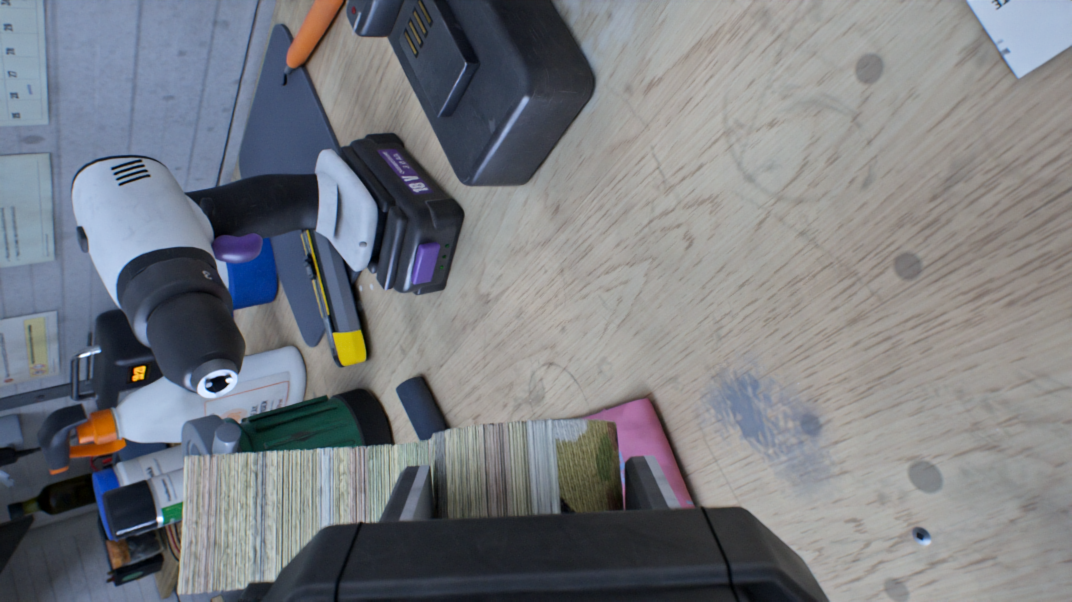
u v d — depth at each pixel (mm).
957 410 295
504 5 405
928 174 286
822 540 356
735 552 147
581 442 216
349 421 695
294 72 720
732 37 342
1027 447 277
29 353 1104
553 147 454
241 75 817
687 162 376
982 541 297
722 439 393
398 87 583
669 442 424
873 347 317
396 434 708
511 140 422
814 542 360
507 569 144
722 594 139
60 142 780
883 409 319
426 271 548
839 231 319
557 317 482
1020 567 287
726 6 341
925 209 290
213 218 494
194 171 913
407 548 153
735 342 374
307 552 156
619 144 410
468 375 583
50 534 1801
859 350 323
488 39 405
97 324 1035
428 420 613
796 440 357
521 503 206
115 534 934
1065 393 264
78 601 1763
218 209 500
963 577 306
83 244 463
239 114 860
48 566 1770
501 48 397
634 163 404
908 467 315
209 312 421
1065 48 240
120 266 435
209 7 715
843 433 336
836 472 343
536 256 487
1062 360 263
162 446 1331
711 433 398
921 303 298
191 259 444
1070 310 258
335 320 696
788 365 352
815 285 333
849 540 344
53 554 1786
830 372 336
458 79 417
